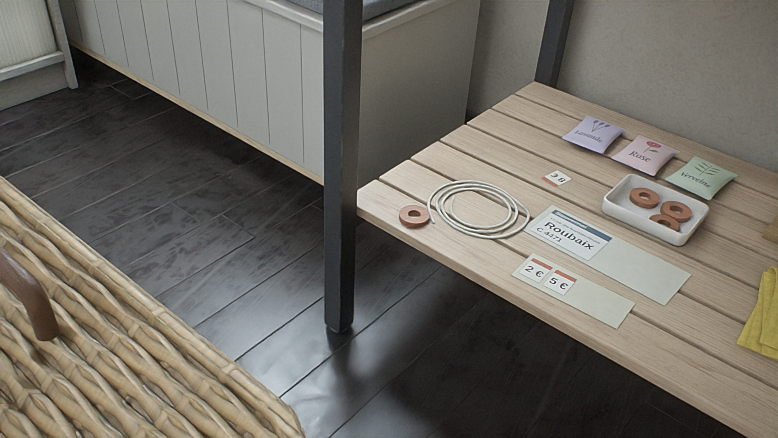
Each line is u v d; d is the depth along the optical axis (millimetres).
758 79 1225
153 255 1321
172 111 1743
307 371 1122
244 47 1388
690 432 1065
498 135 1237
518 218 1050
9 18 1624
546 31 1357
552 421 1068
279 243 1366
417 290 1281
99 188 1478
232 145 1634
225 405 350
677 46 1290
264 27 1321
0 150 1573
